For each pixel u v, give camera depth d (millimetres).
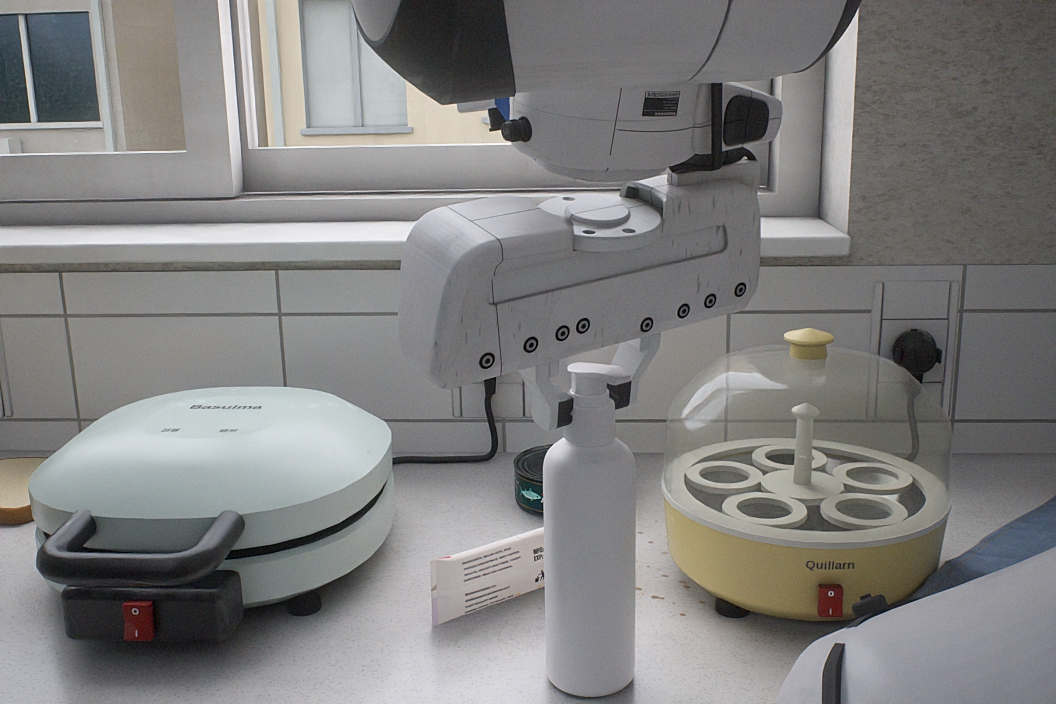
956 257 897
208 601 600
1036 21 848
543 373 516
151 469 642
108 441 684
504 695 573
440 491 867
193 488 632
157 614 603
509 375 937
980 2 847
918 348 885
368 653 619
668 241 519
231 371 955
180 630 605
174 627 605
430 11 310
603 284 504
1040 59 855
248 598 636
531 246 458
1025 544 737
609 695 572
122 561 568
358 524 684
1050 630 192
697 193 516
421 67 331
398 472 912
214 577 618
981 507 813
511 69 333
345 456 687
